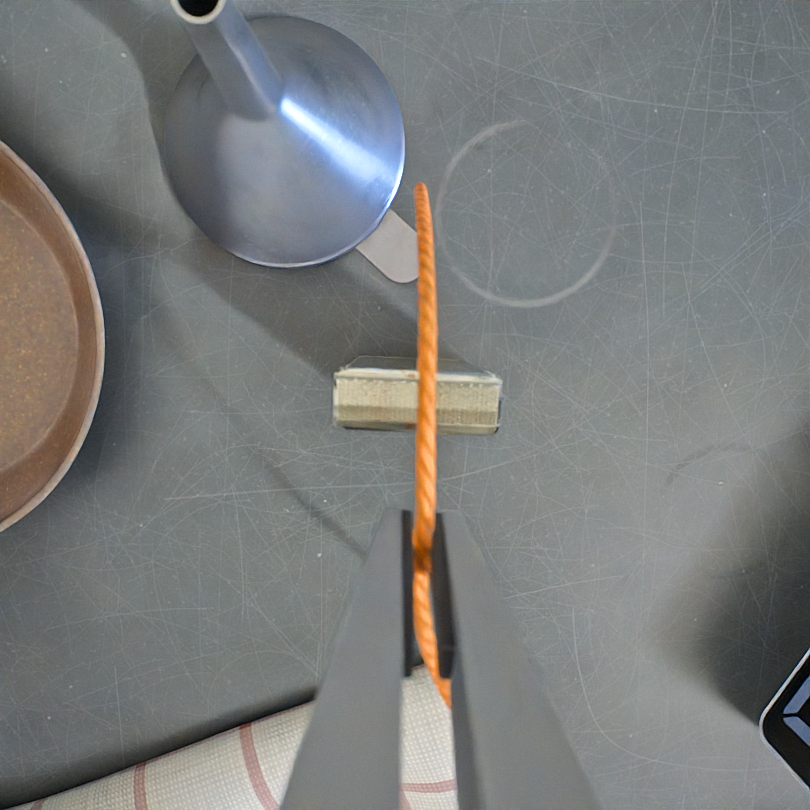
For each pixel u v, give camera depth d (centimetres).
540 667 22.2
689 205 20.0
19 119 19.6
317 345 20.6
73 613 21.8
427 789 21.2
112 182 19.8
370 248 20.0
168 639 21.9
